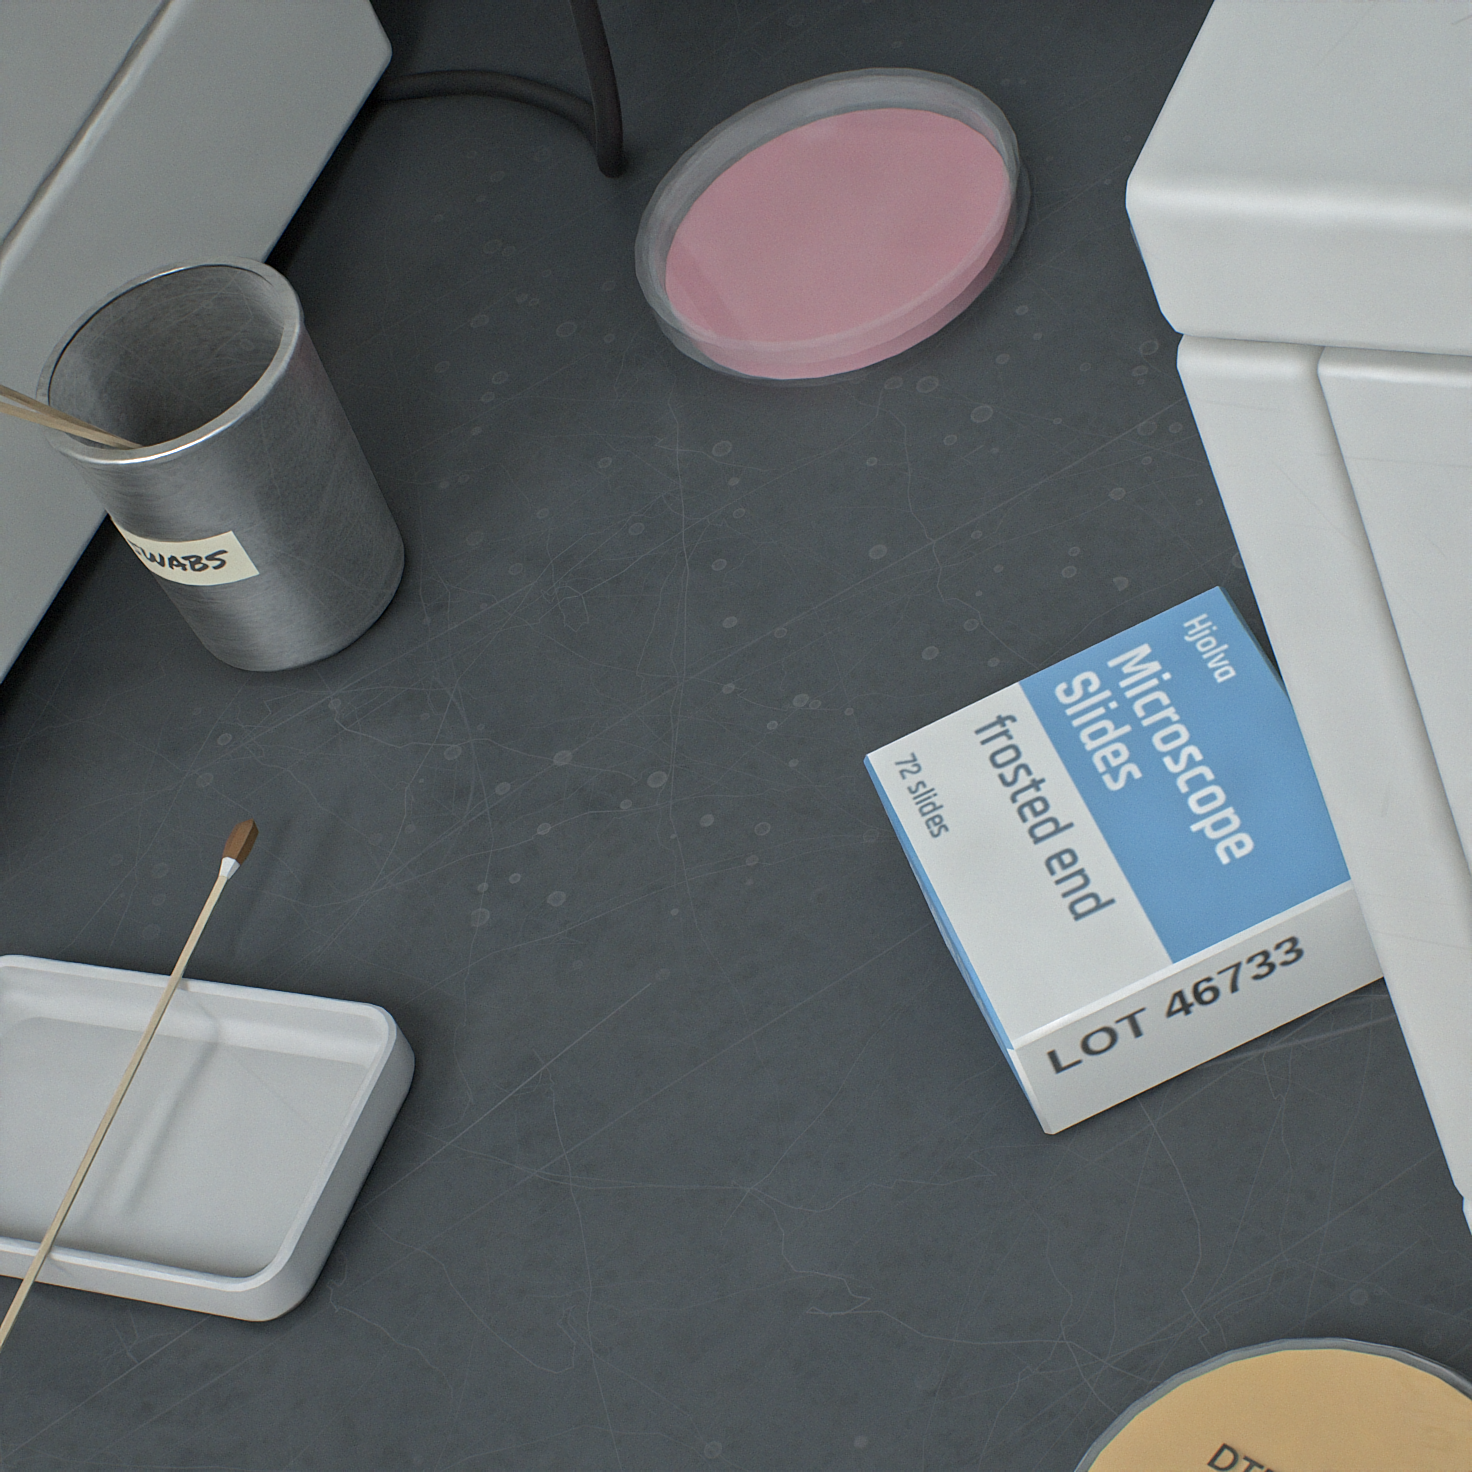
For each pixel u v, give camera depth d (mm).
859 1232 797
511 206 1033
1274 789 794
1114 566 887
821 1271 794
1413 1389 719
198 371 946
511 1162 836
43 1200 865
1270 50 566
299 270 1044
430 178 1051
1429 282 546
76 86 957
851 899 851
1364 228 544
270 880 909
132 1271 829
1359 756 636
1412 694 621
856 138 997
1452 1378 728
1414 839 648
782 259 965
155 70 982
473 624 940
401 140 1065
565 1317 806
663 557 934
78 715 964
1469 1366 735
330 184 1063
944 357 947
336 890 900
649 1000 851
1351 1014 792
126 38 971
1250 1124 783
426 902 890
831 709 887
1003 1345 769
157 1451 818
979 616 891
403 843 903
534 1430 791
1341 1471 713
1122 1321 764
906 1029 825
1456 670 609
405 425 992
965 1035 819
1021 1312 773
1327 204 545
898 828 820
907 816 820
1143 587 881
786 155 1001
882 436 936
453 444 982
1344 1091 781
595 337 991
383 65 1063
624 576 934
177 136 992
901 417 938
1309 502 592
